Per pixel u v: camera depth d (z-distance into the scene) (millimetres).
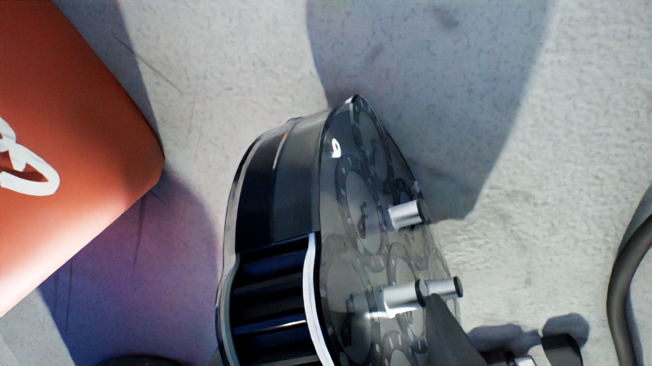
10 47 156
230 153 196
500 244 201
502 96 169
